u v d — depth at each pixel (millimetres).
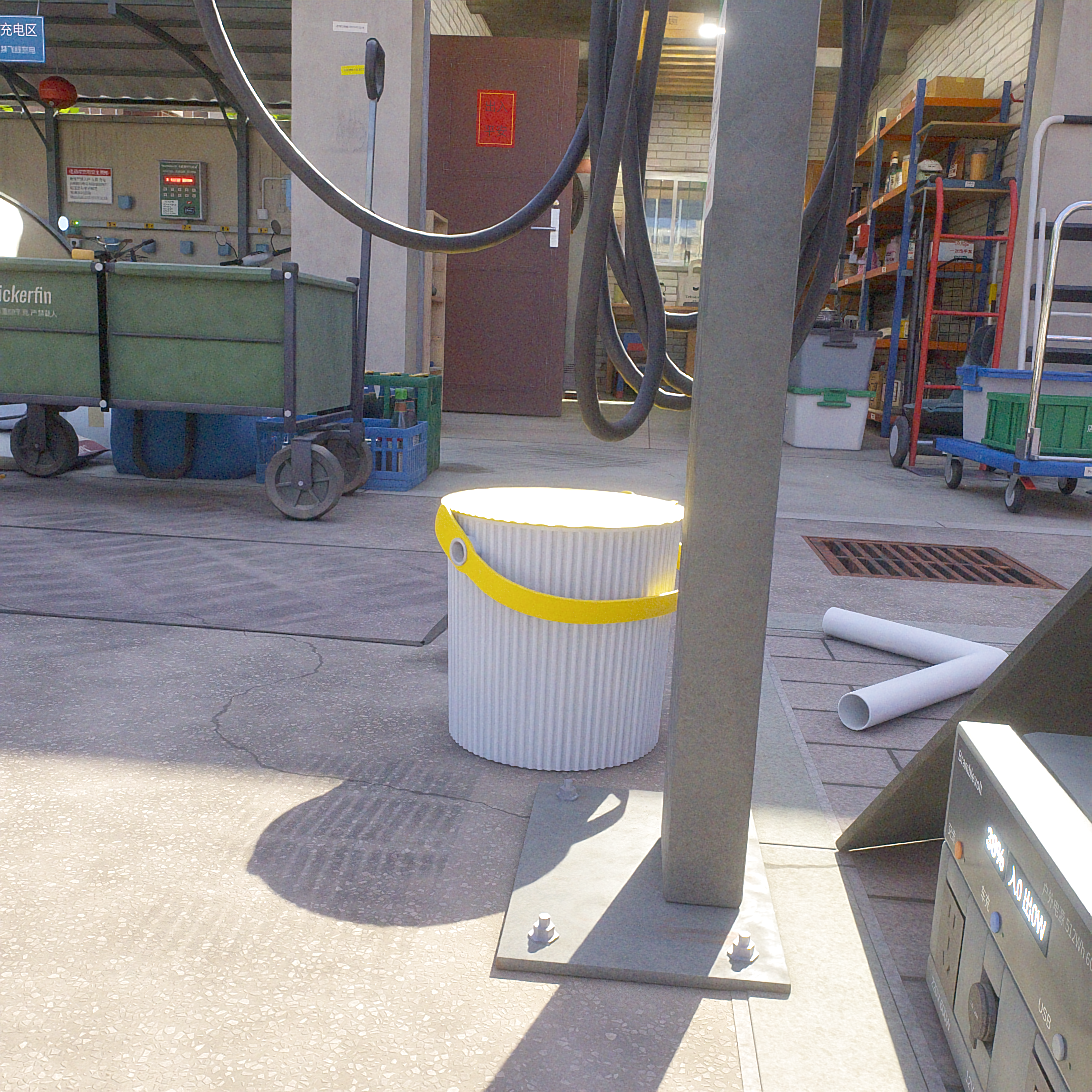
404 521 2469
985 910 604
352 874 852
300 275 2313
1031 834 539
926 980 726
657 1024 682
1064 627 698
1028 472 2950
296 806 969
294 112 4362
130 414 2957
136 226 9900
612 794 1003
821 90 8999
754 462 744
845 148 837
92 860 855
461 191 5815
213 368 2340
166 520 2339
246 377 2334
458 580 1098
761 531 752
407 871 861
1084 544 2603
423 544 2209
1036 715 798
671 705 869
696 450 749
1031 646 713
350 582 1838
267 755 1081
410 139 4362
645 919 787
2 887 808
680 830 798
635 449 4435
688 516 786
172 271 2287
